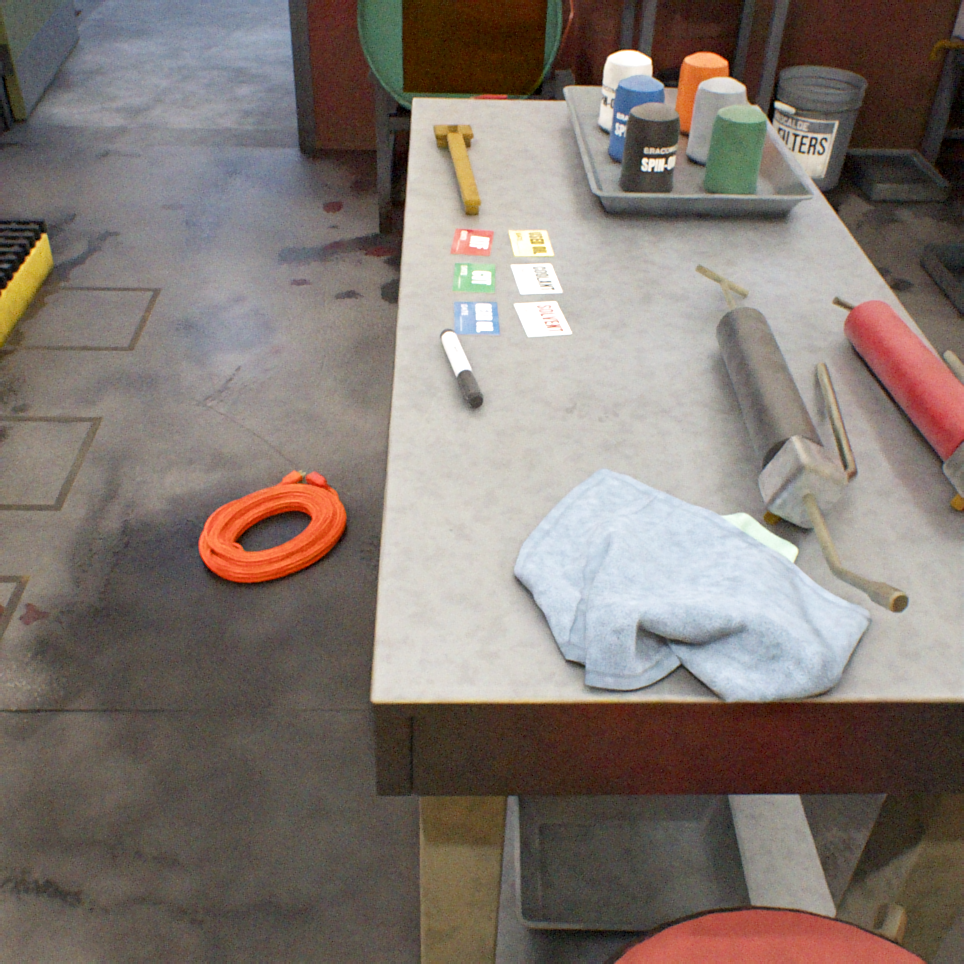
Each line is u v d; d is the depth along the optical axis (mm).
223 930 1532
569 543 885
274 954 1506
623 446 1007
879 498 954
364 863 1625
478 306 1218
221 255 3283
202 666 1934
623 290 1263
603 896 1374
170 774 1744
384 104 3191
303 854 1634
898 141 4084
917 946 1074
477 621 815
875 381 1115
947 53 3888
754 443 953
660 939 809
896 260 3404
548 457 989
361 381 2727
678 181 1536
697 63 1625
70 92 4469
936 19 3814
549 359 1131
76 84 4555
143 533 2226
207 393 2660
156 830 1660
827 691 769
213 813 1688
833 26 3819
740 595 797
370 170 3877
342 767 1766
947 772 820
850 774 818
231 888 1585
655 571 840
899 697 768
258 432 2532
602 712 764
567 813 1461
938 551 898
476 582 850
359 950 1516
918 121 4039
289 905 1566
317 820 1683
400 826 1679
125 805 1694
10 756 1765
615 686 758
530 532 901
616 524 872
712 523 897
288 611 2053
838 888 1618
